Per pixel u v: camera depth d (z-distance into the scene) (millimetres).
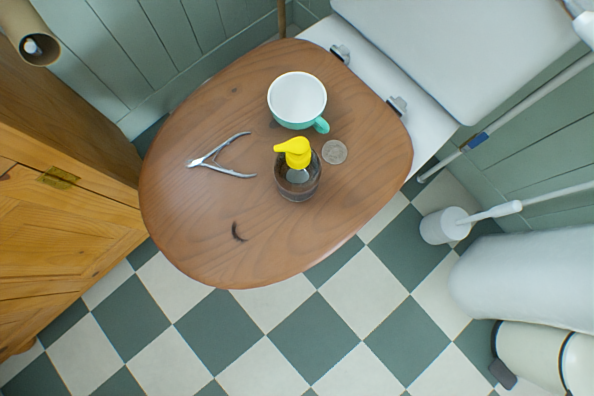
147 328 840
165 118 999
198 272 444
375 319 847
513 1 312
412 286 869
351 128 495
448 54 442
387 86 569
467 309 830
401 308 854
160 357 820
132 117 897
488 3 336
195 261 447
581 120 495
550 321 557
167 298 862
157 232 458
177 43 802
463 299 819
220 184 473
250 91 512
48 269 565
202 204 466
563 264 507
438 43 443
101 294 862
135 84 809
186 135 494
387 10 478
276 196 468
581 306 455
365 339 834
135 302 858
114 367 811
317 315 852
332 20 608
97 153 513
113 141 689
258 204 465
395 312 851
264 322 847
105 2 570
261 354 826
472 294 771
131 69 758
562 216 670
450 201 929
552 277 515
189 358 821
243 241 451
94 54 644
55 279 604
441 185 941
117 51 684
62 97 540
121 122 877
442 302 856
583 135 509
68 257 581
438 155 944
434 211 922
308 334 839
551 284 514
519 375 733
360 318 849
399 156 485
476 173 844
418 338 833
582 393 544
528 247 648
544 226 743
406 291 865
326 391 800
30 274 532
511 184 754
